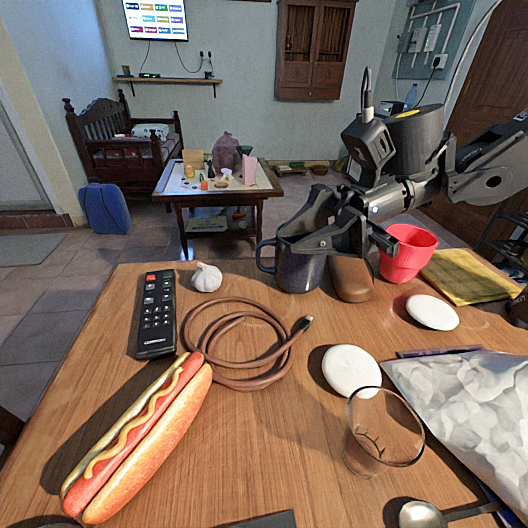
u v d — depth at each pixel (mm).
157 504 220
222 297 413
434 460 250
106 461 204
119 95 2724
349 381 291
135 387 301
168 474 237
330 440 262
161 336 336
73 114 1825
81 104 2094
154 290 406
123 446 212
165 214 2329
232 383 292
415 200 315
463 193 293
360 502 224
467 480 238
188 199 1434
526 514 204
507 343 363
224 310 401
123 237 1994
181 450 252
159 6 2479
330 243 312
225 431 266
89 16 2291
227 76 2912
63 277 1598
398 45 2569
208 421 274
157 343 327
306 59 2894
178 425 240
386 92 2924
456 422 242
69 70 1954
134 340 353
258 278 466
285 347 332
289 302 419
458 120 2038
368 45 2890
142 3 2454
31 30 1585
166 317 361
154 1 2455
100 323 375
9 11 1427
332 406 289
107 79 2582
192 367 272
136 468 209
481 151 281
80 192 1822
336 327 379
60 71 1846
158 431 227
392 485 234
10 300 1432
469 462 233
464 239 2038
